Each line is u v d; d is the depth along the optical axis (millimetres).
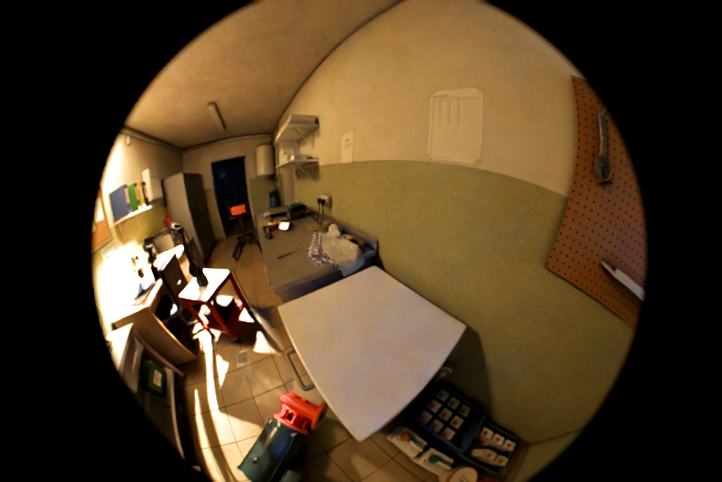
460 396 604
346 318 531
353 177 889
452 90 310
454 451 329
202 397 424
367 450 467
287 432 399
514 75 130
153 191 654
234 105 976
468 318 561
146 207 511
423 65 314
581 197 142
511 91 175
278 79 811
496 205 381
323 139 1027
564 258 221
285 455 275
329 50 545
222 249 2526
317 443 475
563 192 193
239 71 447
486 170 367
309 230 1142
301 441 402
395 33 259
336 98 754
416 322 524
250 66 454
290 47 408
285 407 542
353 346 434
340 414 247
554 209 232
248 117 1488
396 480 255
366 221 920
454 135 395
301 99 1151
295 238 1006
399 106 492
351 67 545
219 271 1028
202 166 1894
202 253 1874
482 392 523
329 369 358
